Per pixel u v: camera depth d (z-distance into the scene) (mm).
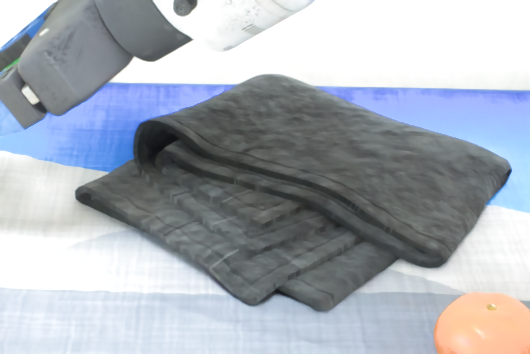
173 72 978
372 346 672
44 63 631
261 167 775
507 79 993
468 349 630
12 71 646
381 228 750
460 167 802
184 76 980
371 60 981
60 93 639
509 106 944
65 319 682
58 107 643
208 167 780
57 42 631
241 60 976
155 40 643
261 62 978
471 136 897
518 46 980
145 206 760
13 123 654
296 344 671
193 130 797
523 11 967
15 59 729
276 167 775
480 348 628
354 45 974
